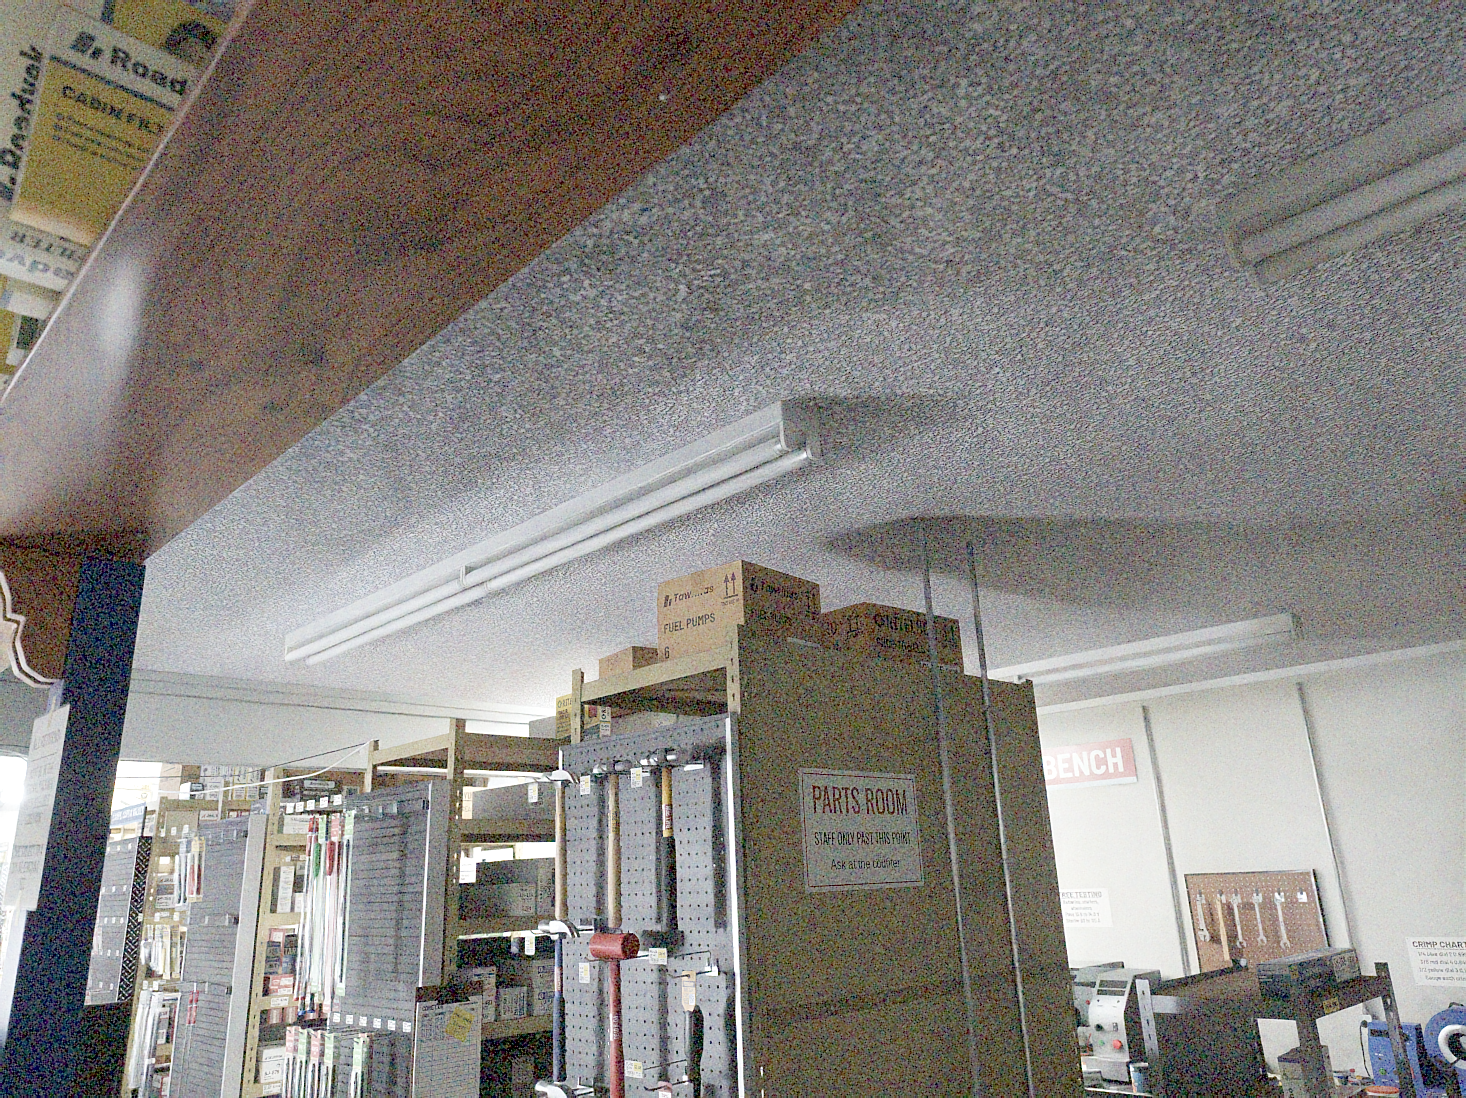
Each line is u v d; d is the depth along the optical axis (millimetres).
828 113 1280
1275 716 5167
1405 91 1284
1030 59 1208
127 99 916
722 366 1897
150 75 937
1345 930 4779
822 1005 2132
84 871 1518
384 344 1043
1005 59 1206
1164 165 1401
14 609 1539
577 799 2478
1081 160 1384
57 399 1127
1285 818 5048
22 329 1066
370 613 3275
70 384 1095
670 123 756
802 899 2170
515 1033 3181
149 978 5073
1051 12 1143
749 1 654
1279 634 3997
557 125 753
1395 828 4713
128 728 4090
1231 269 1655
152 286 928
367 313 986
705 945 2082
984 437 2258
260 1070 4009
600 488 2428
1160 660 4315
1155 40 1188
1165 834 5446
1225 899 5152
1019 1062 2554
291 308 972
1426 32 1193
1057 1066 2663
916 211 1476
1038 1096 2574
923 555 2712
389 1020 3097
